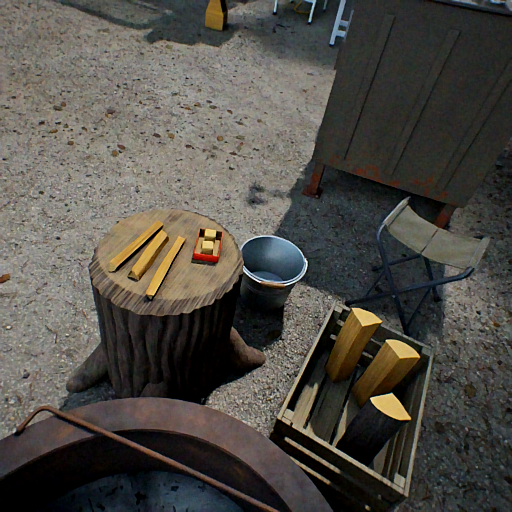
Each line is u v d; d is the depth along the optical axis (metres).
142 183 2.079
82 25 3.461
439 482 1.246
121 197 1.973
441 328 1.681
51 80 2.696
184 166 2.250
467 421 1.404
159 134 2.450
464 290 1.866
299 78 3.437
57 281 1.558
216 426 0.812
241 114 2.810
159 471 0.928
